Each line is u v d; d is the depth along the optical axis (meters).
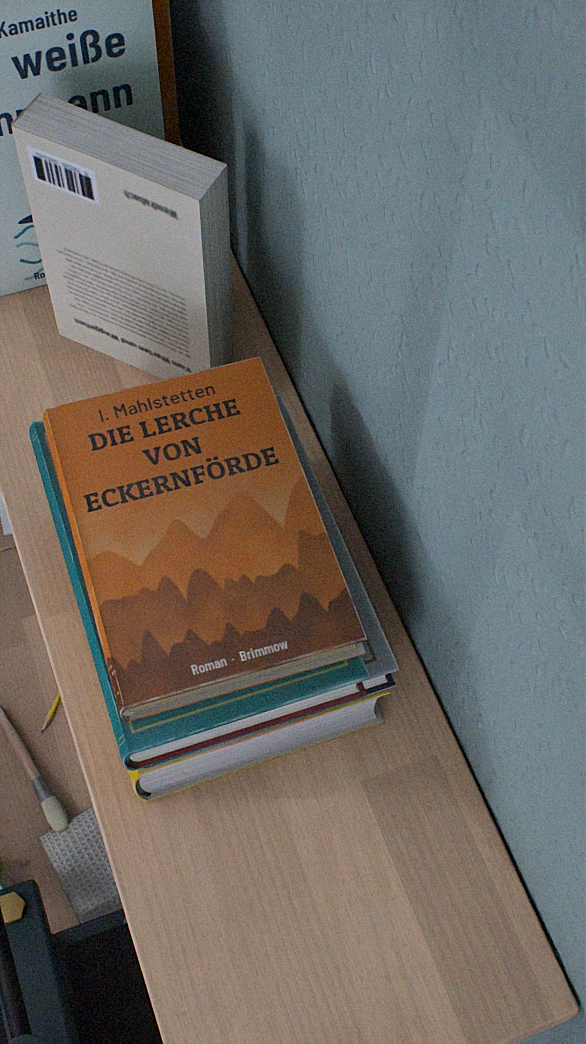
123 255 0.724
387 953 0.630
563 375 0.427
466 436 0.536
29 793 1.594
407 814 0.666
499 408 0.491
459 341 0.511
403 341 0.579
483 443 0.519
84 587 0.630
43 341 0.827
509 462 0.498
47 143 0.675
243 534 0.625
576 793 0.537
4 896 1.280
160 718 0.594
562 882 0.592
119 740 0.592
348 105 0.555
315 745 0.685
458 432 0.544
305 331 0.749
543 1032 0.705
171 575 0.613
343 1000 0.618
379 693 0.654
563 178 0.385
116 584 0.610
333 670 0.607
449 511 0.589
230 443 0.653
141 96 0.749
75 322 0.808
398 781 0.675
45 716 1.647
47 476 0.665
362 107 0.538
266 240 0.775
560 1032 0.672
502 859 0.654
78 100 0.735
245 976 0.623
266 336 0.831
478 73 0.420
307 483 0.641
